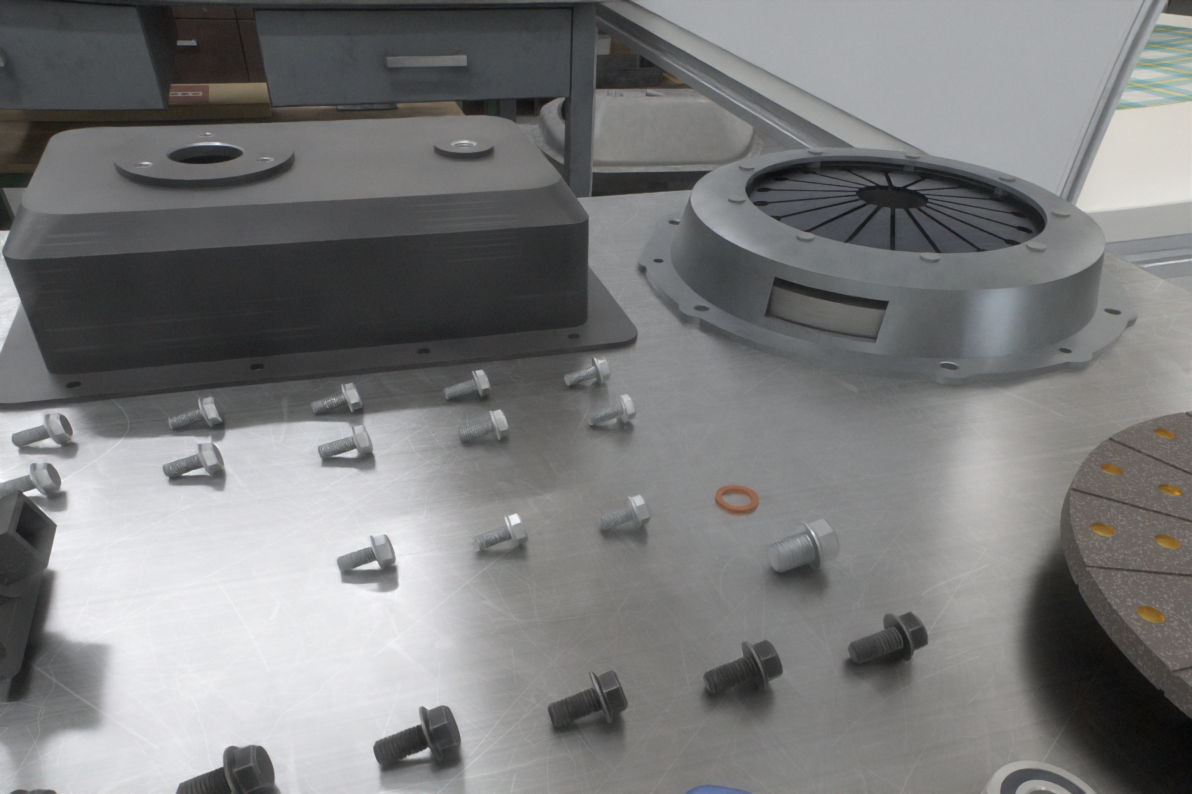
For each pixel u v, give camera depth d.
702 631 0.300
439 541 0.332
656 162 2.850
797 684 0.282
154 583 0.309
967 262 0.448
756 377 0.439
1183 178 0.816
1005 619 0.309
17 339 0.436
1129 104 1.019
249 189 0.413
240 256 0.401
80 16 1.279
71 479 0.354
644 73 4.123
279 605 0.303
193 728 0.262
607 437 0.393
